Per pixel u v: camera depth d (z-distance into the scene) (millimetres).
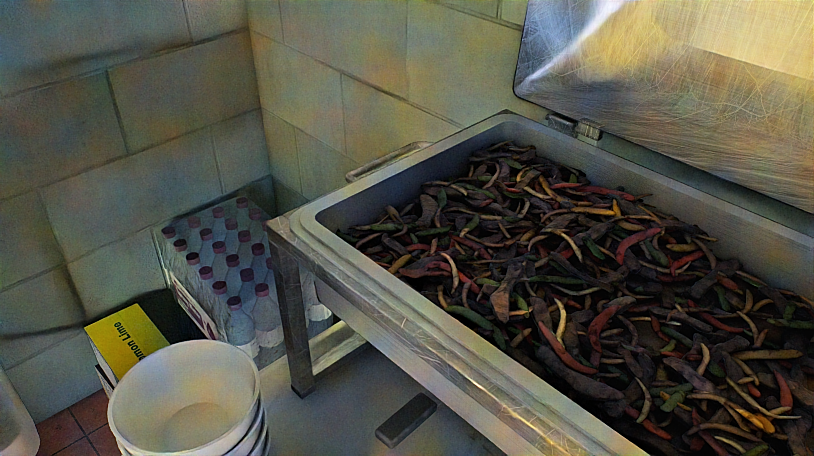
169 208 1641
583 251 645
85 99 1385
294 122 1603
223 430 638
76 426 1642
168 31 1445
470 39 1068
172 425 643
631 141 729
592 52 827
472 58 1082
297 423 749
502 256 624
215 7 1495
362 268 573
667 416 508
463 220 679
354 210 676
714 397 510
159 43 1442
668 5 759
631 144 926
